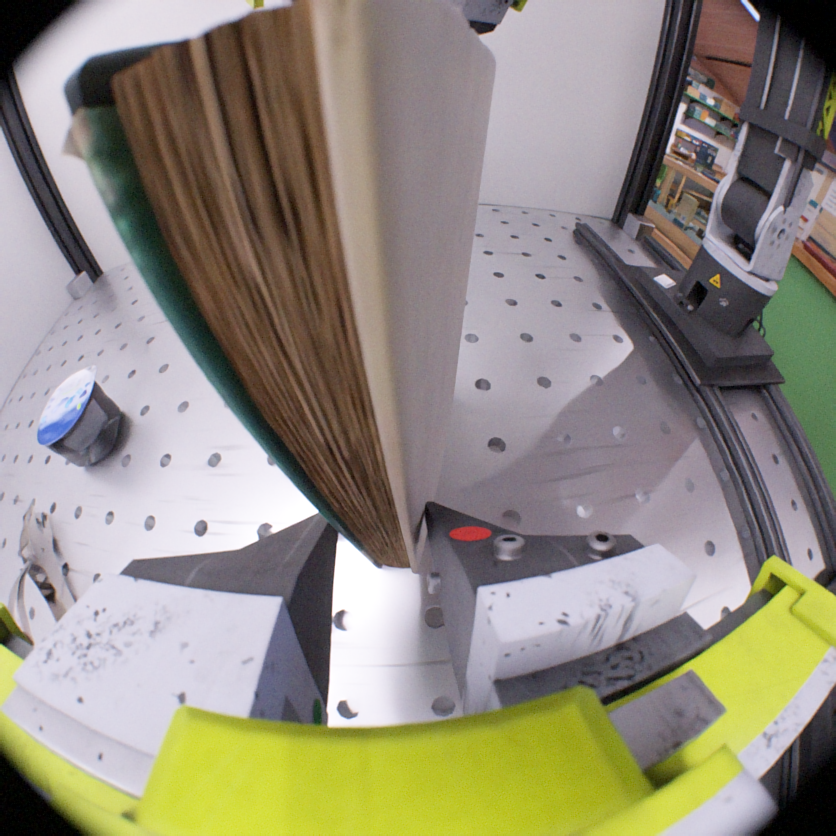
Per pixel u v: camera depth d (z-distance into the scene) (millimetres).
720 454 201
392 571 166
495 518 183
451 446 210
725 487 184
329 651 62
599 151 361
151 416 224
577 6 168
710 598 140
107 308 338
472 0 89
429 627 149
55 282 326
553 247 374
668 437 212
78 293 374
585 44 217
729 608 133
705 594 142
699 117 2389
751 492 164
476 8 96
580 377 245
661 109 253
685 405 229
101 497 179
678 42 154
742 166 133
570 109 309
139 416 224
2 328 223
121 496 181
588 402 230
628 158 361
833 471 427
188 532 172
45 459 193
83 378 182
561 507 185
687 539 165
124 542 162
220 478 195
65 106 147
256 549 60
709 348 216
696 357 228
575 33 206
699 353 230
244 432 216
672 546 164
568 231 412
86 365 268
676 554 161
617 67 236
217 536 172
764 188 129
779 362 632
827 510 142
